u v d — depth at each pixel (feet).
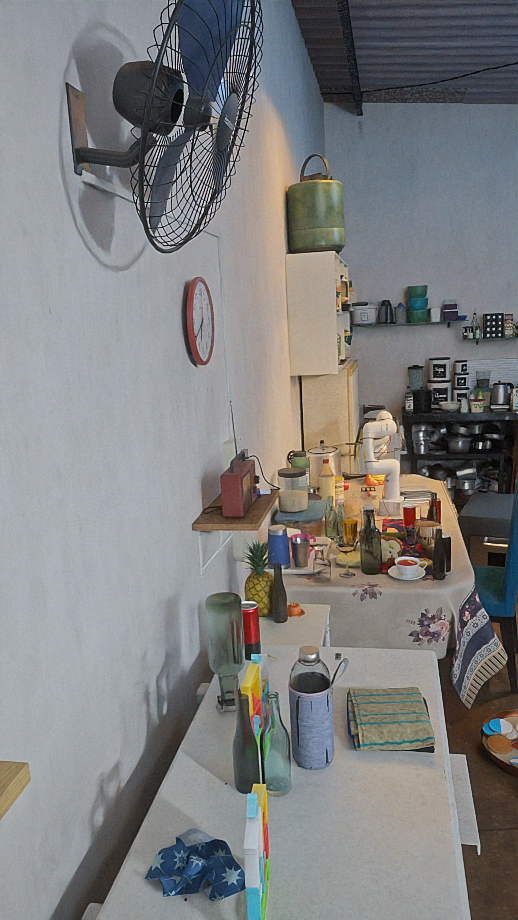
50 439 4.001
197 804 4.471
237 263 8.942
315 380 14.468
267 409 10.918
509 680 11.032
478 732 10.094
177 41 6.533
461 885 3.742
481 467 21.839
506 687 11.234
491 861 7.746
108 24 4.923
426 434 21.289
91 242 4.589
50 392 4.009
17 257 3.677
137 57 5.483
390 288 21.931
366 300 21.681
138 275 5.433
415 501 12.454
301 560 9.586
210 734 5.217
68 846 4.143
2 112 3.555
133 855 4.072
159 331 5.904
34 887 3.751
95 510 4.588
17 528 3.637
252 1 3.978
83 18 4.520
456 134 20.677
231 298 8.578
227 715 5.455
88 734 4.434
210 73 3.720
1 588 3.481
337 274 14.121
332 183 12.709
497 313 20.950
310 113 17.542
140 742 5.326
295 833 4.174
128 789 5.076
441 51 16.591
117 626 4.920
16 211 3.674
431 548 9.589
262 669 5.135
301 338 13.202
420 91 19.556
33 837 3.749
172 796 4.559
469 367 21.965
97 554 4.608
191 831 4.107
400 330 22.141
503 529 14.191
